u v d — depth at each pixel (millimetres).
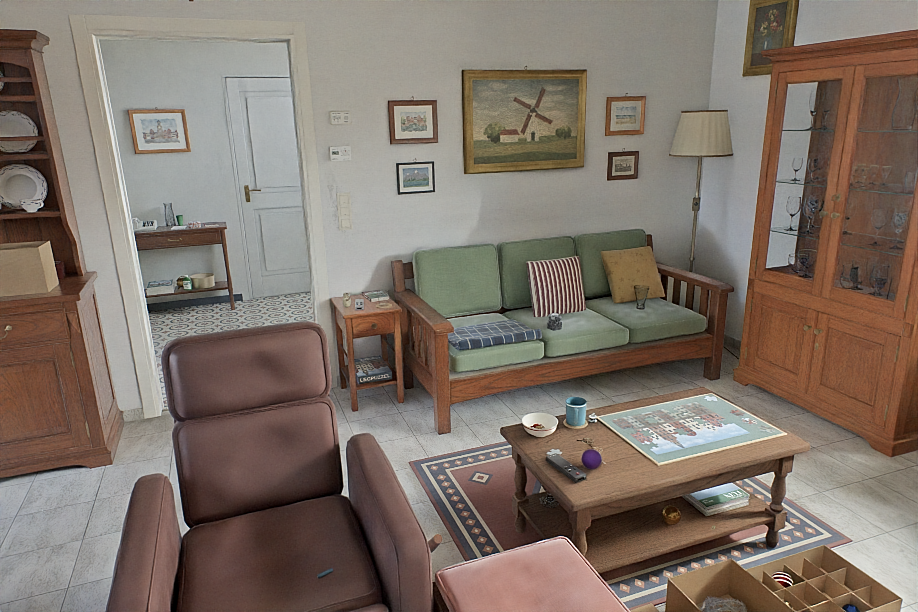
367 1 3586
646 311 4032
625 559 2238
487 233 4216
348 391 4040
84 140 3284
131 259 3500
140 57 5349
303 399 2160
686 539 2335
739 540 2549
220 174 5795
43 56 3136
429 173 3963
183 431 2029
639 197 4564
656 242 4720
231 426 2064
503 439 3394
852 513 2718
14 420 3055
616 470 2205
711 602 2173
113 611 1457
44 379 3054
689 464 2233
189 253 5877
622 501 2165
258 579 1753
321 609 1671
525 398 3876
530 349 3548
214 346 2026
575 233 4455
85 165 3314
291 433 2130
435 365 3340
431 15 3728
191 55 5474
